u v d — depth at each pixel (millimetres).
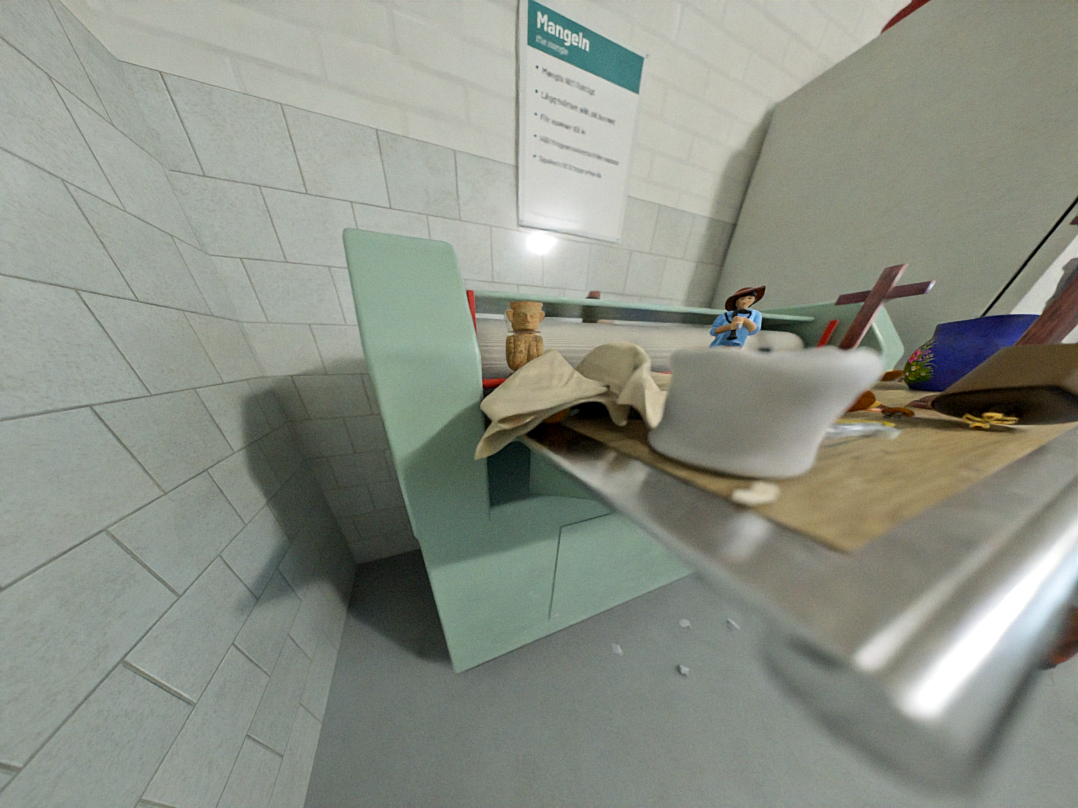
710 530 85
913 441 166
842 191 655
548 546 461
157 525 304
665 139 683
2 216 229
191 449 369
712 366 109
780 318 557
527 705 570
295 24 418
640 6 551
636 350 196
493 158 578
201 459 382
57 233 266
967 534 83
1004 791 456
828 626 55
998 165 488
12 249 231
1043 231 465
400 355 210
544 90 549
